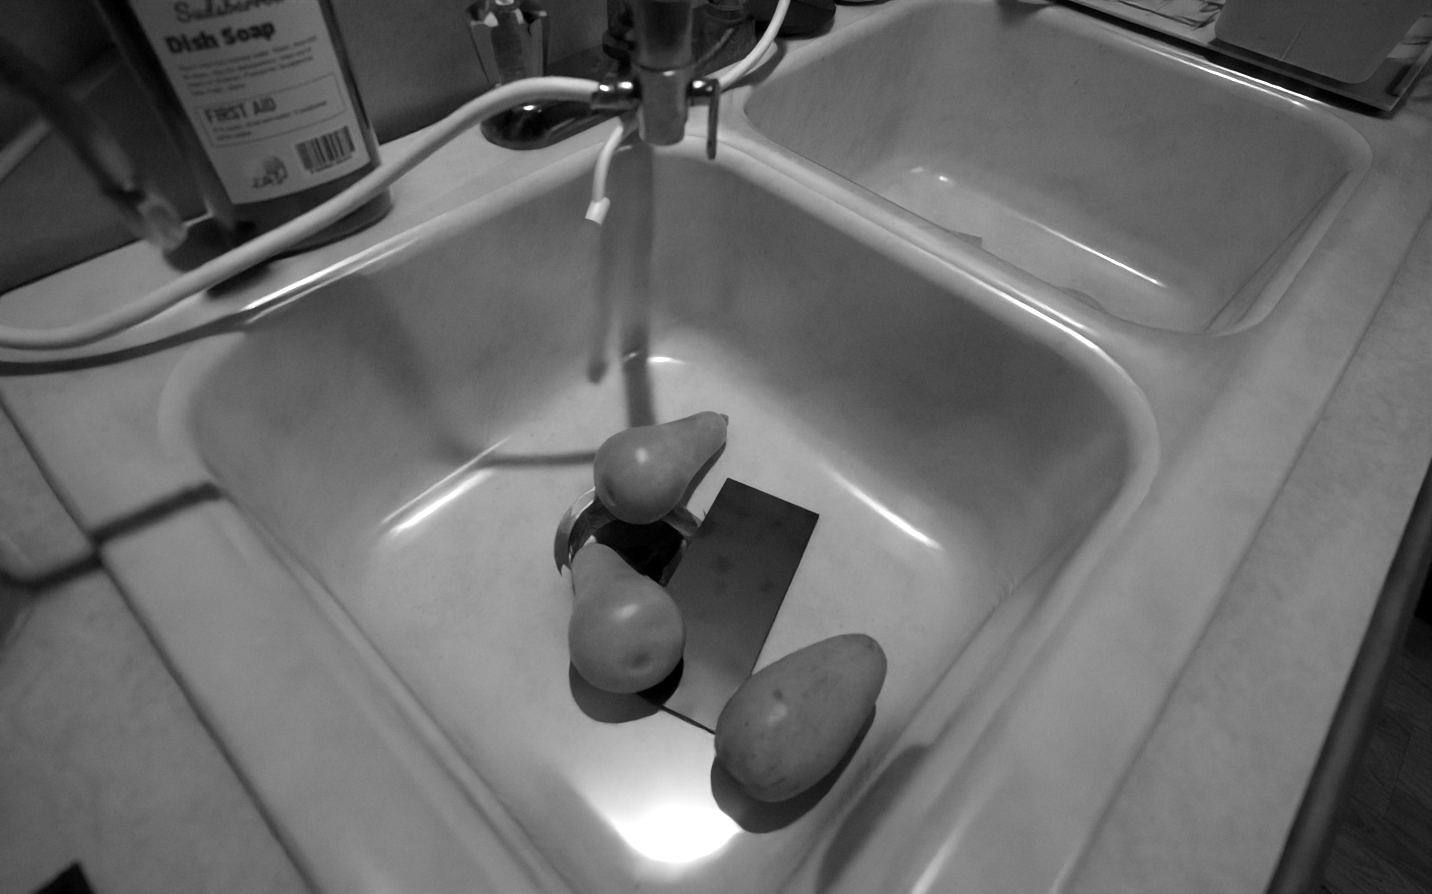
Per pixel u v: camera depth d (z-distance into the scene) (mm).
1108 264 744
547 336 552
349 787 245
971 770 259
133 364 356
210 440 361
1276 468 352
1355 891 1071
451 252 451
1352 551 339
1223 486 343
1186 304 703
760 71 582
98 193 404
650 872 393
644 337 624
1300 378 392
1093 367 397
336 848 234
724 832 408
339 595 457
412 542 510
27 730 262
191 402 354
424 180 463
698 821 411
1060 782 258
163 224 241
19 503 319
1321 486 362
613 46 521
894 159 807
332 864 231
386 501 513
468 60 520
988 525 502
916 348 475
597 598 420
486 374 526
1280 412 375
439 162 476
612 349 613
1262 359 399
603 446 510
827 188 481
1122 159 701
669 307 610
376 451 489
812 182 484
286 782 245
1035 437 444
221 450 369
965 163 807
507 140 486
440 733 368
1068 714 273
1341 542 342
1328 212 498
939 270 438
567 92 361
